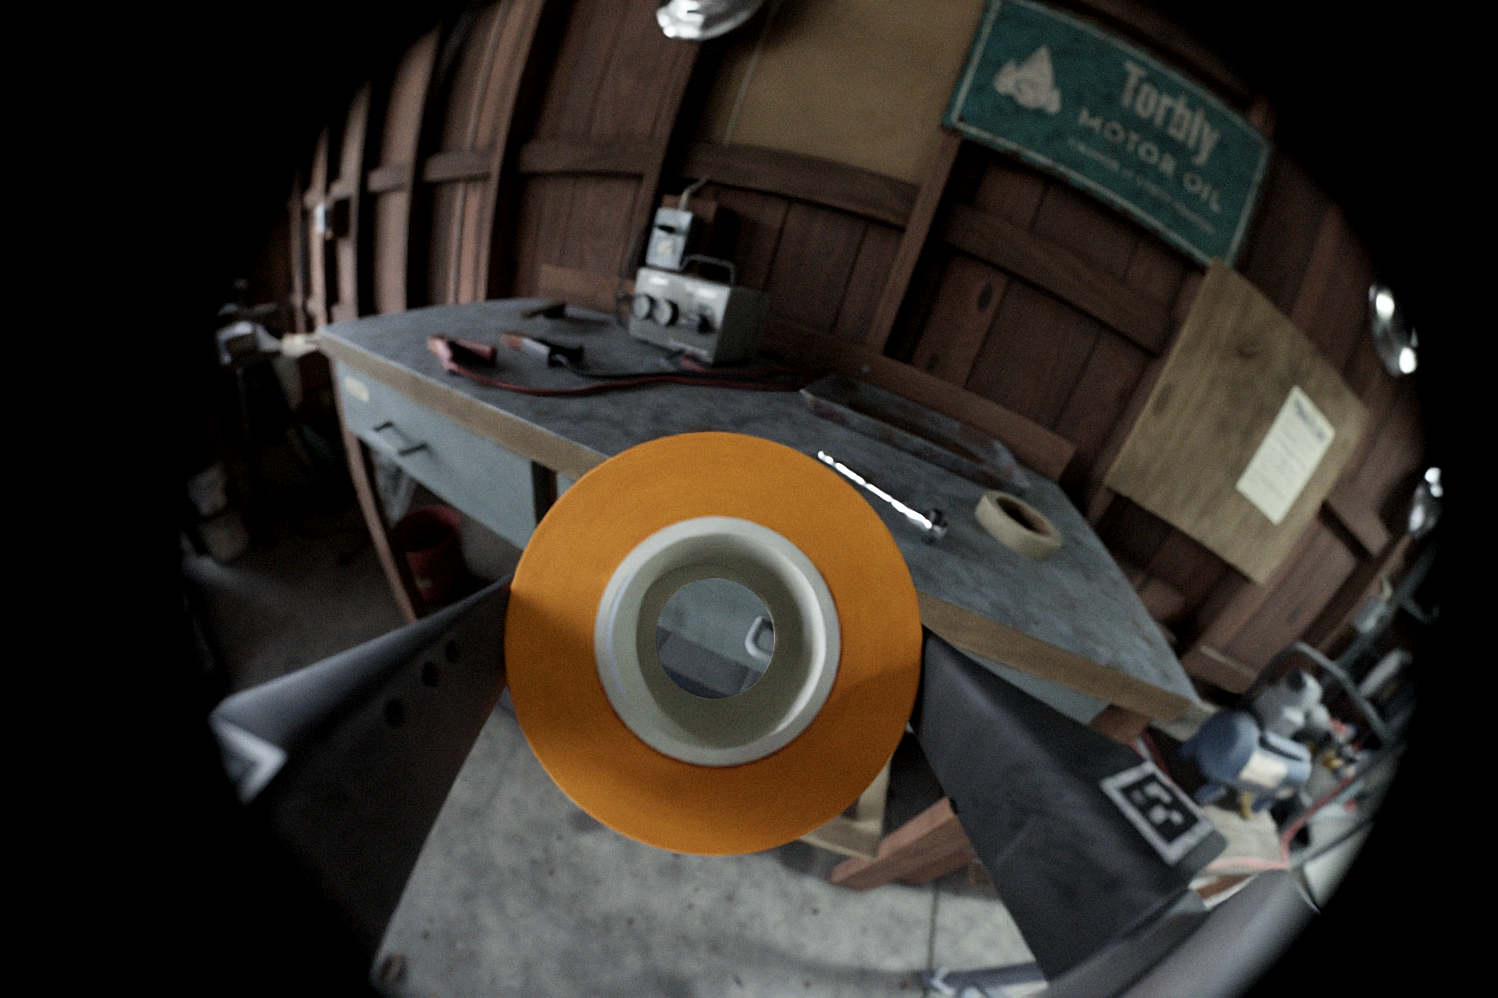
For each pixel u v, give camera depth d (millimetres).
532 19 451
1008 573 355
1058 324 711
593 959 478
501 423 322
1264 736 569
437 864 479
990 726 62
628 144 669
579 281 801
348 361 355
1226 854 547
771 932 635
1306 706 519
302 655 603
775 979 549
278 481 929
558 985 408
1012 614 299
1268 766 556
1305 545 696
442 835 531
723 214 723
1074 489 865
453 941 379
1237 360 532
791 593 99
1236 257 448
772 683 114
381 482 547
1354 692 595
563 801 725
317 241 1011
